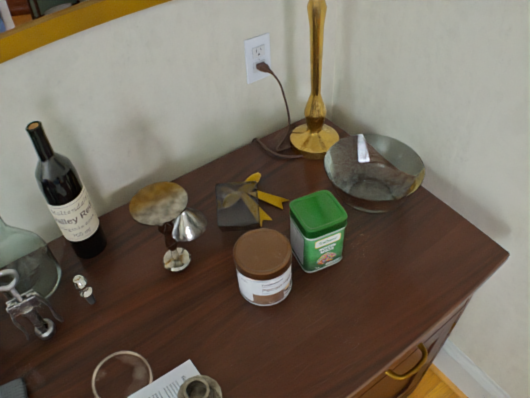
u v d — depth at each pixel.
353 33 1.058
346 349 0.669
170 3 0.806
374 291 0.744
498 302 1.022
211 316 0.727
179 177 0.982
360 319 0.706
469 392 1.259
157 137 0.976
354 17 1.027
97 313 0.736
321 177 0.957
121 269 0.805
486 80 0.795
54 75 0.749
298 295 0.748
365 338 0.681
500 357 1.092
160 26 0.823
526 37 0.677
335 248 0.760
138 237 0.860
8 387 0.617
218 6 0.872
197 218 0.859
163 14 0.812
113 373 0.654
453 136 0.937
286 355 0.669
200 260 0.813
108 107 0.858
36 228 0.907
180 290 0.767
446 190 1.030
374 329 0.691
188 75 0.930
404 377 0.736
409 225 0.845
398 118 1.066
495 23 0.718
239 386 0.635
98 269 0.806
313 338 0.688
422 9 0.846
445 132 0.953
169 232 0.722
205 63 0.938
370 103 1.130
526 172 0.804
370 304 0.726
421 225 0.843
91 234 0.790
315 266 0.772
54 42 0.714
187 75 0.929
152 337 0.701
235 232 0.858
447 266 0.768
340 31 1.095
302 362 0.658
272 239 0.719
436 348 1.035
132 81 0.858
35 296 0.643
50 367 0.659
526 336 0.975
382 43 0.992
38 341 0.695
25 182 0.831
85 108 0.827
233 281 0.776
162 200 0.690
